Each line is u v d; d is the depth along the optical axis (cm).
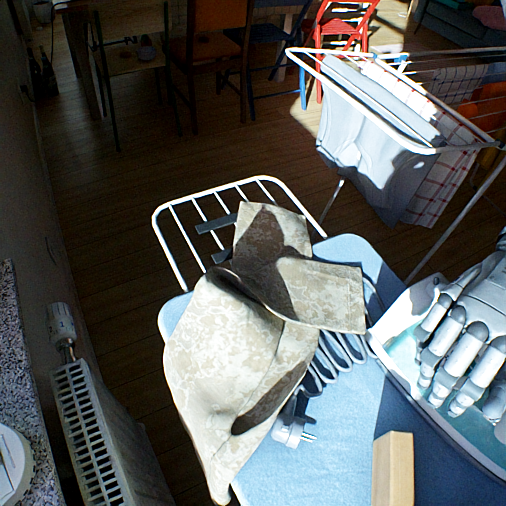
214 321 45.2
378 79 102.4
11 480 37.2
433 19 362.6
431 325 30.7
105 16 156.7
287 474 40.5
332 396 46.8
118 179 197.4
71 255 163.9
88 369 58.5
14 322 53.3
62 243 161.2
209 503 108.8
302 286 55.3
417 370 43.8
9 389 46.9
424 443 43.5
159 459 115.8
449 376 27.9
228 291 45.2
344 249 62.3
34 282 88.5
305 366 46.6
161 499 74.7
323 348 50.4
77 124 228.2
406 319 43.8
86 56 198.4
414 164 88.7
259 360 46.0
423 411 45.3
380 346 48.1
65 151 210.1
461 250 185.0
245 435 40.9
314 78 290.4
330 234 184.0
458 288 30.6
